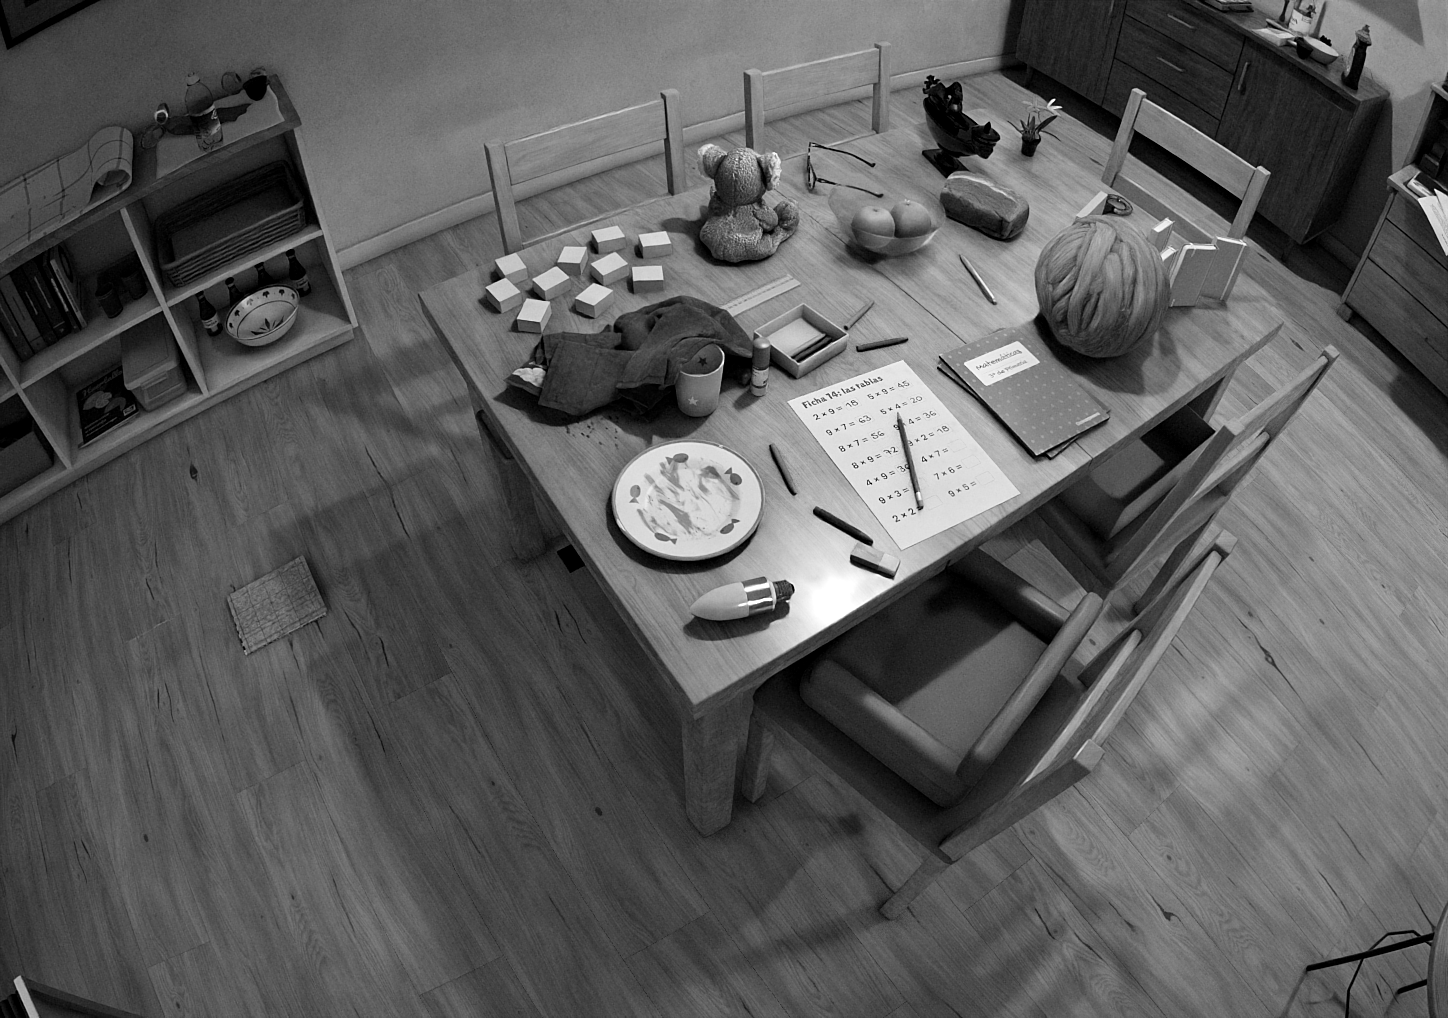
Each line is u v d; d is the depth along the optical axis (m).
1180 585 1.047
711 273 1.501
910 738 1.136
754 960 1.484
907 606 1.318
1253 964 1.389
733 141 3.212
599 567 1.132
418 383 2.395
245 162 2.236
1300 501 2.159
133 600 1.930
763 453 1.251
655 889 1.572
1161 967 1.417
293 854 1.570
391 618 1.932
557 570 2.021
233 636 1.883
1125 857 1.578
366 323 2.560
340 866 1.564
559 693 1.830
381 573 2.006
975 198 1.562
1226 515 2.128
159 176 1.774
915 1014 1.406
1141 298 1.241
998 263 1.543
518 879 1.575
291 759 1.703
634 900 1.557
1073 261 1.287
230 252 2.069
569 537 1.200
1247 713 1.765
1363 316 2.630
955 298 1.474
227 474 2.190
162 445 2.258
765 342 1.251
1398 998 1.256
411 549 2.050
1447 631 1.863
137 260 2.144
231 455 2.233
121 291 2.054
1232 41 2.568
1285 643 1.876
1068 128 3.435
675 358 1.227
